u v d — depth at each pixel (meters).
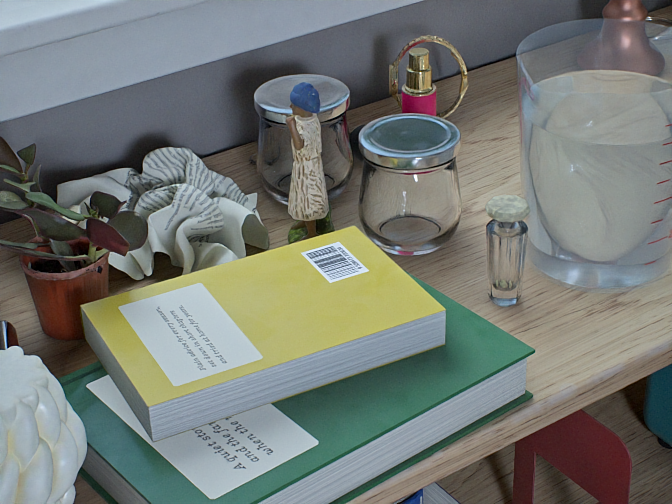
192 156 0.954
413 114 0.941
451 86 1.168
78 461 0.705
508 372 0.776
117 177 0.987
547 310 0.873
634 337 0.845
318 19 1.079
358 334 0.755
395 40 1.149
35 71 0.956
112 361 0.752
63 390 0.759
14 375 0.682
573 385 0.806
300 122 0.896
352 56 1.130
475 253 0.935
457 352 0.779
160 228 0.919
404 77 1.172
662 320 0.860
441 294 0.831
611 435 1.012
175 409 0.714
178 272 0.925
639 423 1.280
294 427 0.724
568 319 0.864
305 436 0.718
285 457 0.704
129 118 1.030
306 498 0.706
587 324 0.858
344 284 0.799
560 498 1.195
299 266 0.817
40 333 0.868
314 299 0.786
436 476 0.760
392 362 0.772
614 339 0.844
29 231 0.979
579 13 1.263
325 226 0.948
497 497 1.199
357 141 1.039
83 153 1.020
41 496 0.673
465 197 1.002
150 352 0.745
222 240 0.939
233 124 1.088
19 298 0.904
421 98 1.020
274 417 0.732
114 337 0.759
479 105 1.134
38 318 0.883
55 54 0.959
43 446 0.676
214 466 0.699
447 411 0.754
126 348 0.750
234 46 1.043
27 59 0.949
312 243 0.839
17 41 0.917
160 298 0.791
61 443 0.686
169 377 0.725
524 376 0.788
